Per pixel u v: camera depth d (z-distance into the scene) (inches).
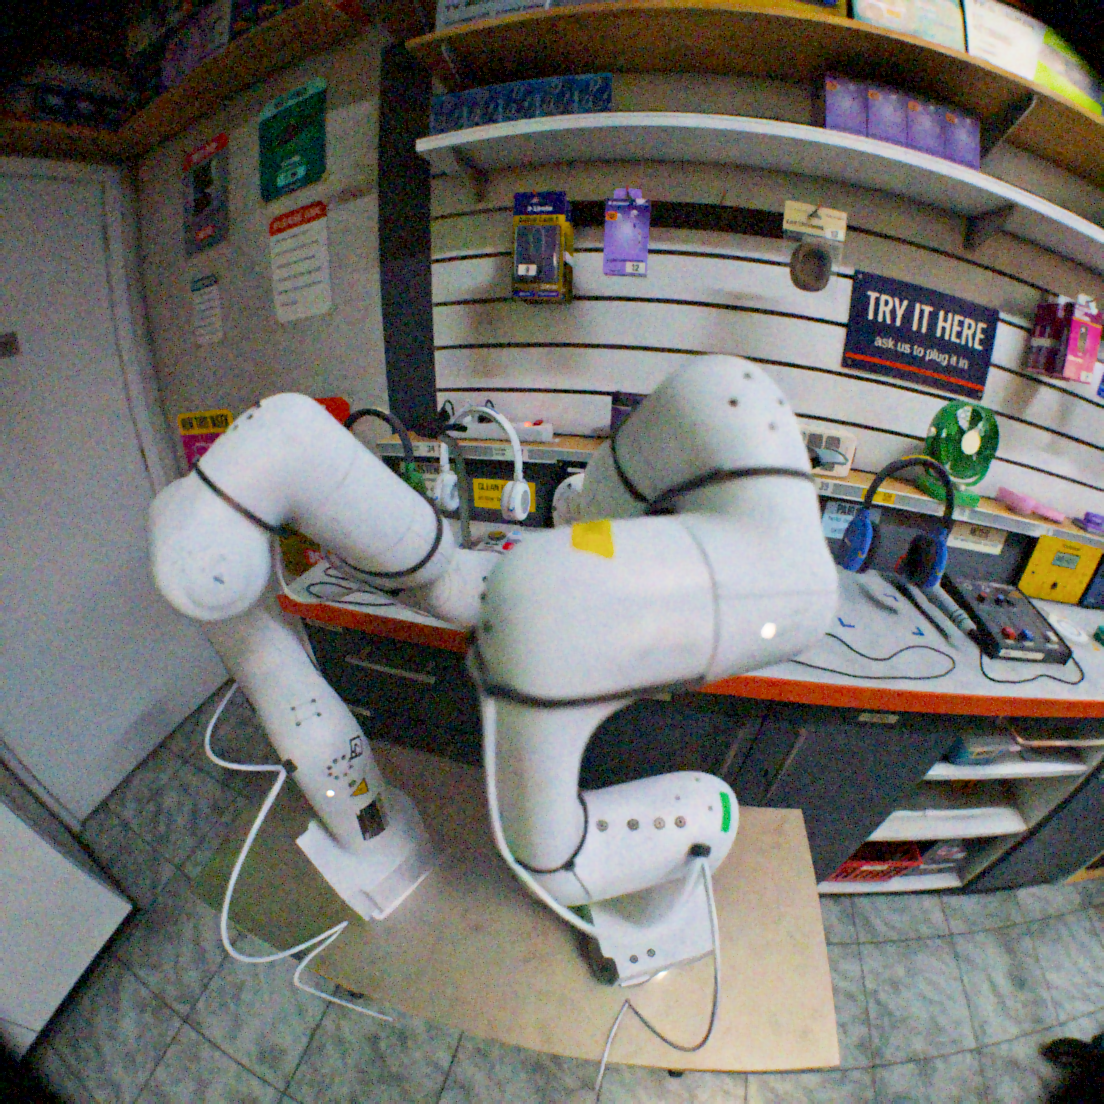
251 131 25.75
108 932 21.85
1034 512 24.39
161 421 45.61
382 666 25.17
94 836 33.17
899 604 25.86
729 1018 11.22
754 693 20.49
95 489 37.59
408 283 32.16
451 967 13.42
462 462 22.92
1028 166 14.23
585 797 10.75
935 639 22.05
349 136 25.73
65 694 34.33
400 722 30.57
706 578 6.11
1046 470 25.36
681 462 7.51
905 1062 17.79
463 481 23.46
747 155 20.51
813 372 28.54
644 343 30.91
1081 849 22.26
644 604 5.84
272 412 8.44
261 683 13.73
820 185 21.44
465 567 15.24
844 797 24.19
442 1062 22.82
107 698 40.57
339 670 29.41
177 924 28.16
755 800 26.01
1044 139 11.34
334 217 29.95
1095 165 10.18
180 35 15.45
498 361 34.19
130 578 44.29
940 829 26.28
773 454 6.61
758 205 23.56
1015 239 17.77
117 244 30.53
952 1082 14.30
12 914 13.46
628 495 10.18
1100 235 11.65
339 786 12.62
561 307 30.92
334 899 15.40
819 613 6.63
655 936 12.75
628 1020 11.60
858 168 18.13
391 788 18.51
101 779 38.14
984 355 23.05
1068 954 19.03
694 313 28.86
